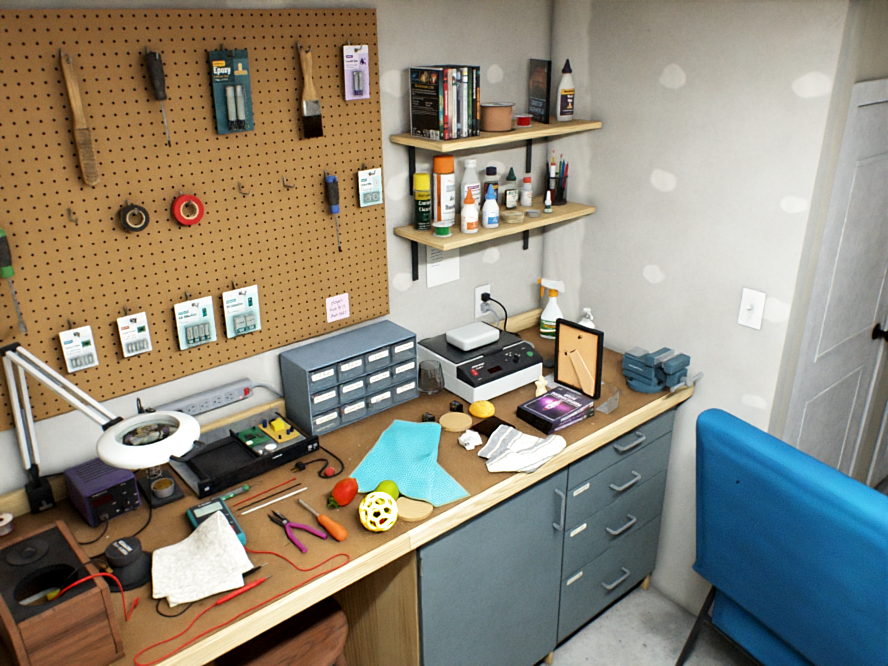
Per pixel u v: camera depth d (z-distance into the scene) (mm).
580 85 2400
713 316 2242
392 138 2127
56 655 1266
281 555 1615
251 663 1702
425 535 1708
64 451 1802
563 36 2401
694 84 2090
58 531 1439
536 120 2365
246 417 2080
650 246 2354
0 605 1255
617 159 2364
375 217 2166
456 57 2211
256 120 1840
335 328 2194
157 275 1795
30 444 1711
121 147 1654
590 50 2334
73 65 1506
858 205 2216
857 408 2800
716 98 2050
